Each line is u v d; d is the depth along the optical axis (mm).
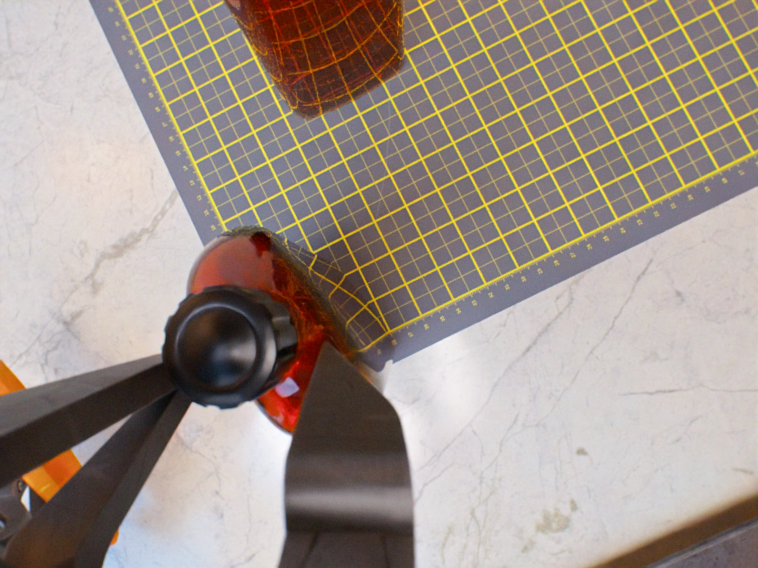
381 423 79
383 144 328
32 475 263
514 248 319
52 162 349
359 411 85
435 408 320
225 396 112
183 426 333
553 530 311
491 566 314
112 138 346
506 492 315
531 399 316
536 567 311
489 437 317
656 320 312
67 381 104
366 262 326
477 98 324
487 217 321
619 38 319
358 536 65
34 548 97
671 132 314
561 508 312
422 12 330
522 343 318
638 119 316
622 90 317
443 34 328
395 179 327
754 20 313
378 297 324
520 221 319
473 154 323
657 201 313
